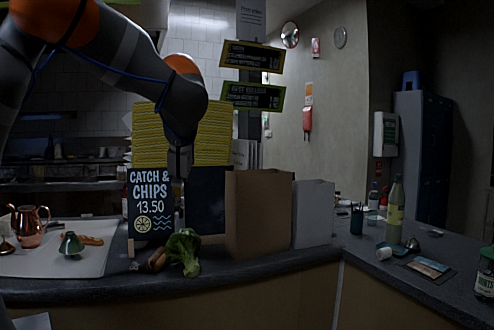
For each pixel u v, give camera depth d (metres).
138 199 1.075
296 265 1.083
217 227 1.266
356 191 3.136
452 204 3.065
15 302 0.684
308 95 4.022
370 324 1.015
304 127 4.068
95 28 0.452
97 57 0.489
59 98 2.763
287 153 4.644
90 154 2.953
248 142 1.383
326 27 3.543
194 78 0.655
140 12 2.245
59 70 2.732
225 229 1.160
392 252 1.078
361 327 1.063
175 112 0.627
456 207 3.004
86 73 2.871
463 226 2.888
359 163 3.086
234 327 1.023
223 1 3.468
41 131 2.701
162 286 0.870
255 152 1.410
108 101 3.008
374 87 2.941
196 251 1.031
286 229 1.143
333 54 3.447
